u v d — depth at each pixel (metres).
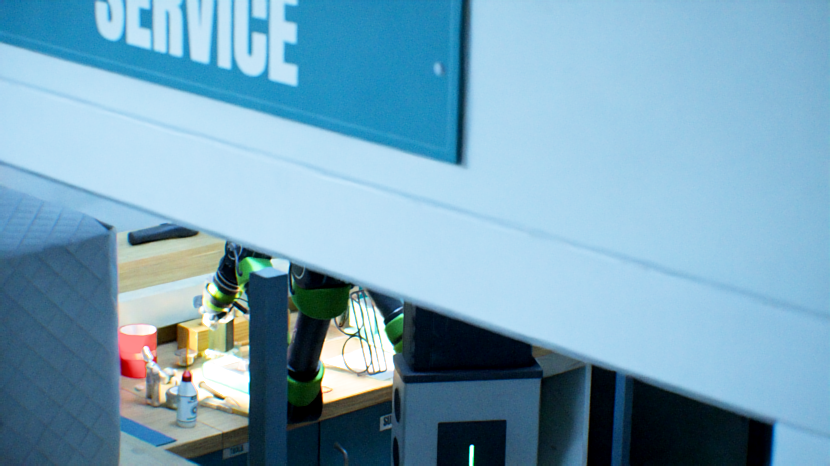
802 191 1.175
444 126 1.354
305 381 4.329
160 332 5.018
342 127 1.420
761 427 5.650
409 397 3.999
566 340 1.299
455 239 1.352
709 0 1.199
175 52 1.530
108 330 2.380
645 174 1.251
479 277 1.342
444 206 1.360
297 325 4.262
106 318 2.371
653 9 1.228
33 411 2.322
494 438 4.048
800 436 1.187
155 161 1.554
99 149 1.599
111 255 2.370
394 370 4.083
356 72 1.402
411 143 1.377
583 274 1.281
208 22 1.500
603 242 1.282
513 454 4.066
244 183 1.488
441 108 1.353
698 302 1.223
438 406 4.014
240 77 1.485
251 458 2.437
